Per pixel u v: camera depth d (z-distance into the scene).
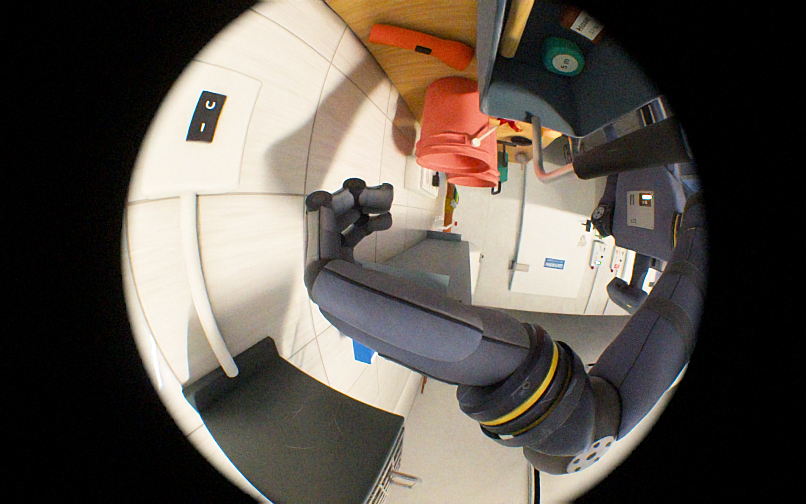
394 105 0.357
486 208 2.051
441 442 0.952
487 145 0.316
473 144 0.287
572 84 0.152
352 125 0.242
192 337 0.062
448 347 0.054
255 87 0.062
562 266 1.822
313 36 0.096
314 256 0.063
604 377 0.058
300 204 0.187
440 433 1.043
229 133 0.062
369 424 0.102
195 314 0.070
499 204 1.999
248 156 0.107
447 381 0.065
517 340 0.058
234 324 0.110
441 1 0.082
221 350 0.076
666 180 0.134
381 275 0.063
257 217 0.134
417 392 1.506
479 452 0.816
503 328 0.060
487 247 2.131
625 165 0.058
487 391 0.059
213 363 0.076
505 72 0.189
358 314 0.055
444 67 0.248
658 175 0.160
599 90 0.098
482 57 0.131
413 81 0.307
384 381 0.553
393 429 0.101
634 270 0.307
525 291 2.013
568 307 1.934
